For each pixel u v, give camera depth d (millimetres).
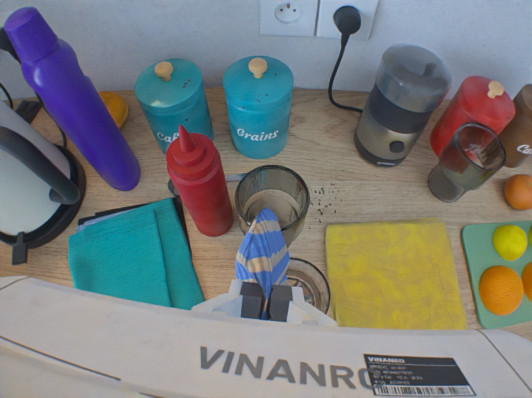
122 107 509
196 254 430
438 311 377
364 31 451
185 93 392
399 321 381
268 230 159
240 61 421
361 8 415
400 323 380
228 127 530
